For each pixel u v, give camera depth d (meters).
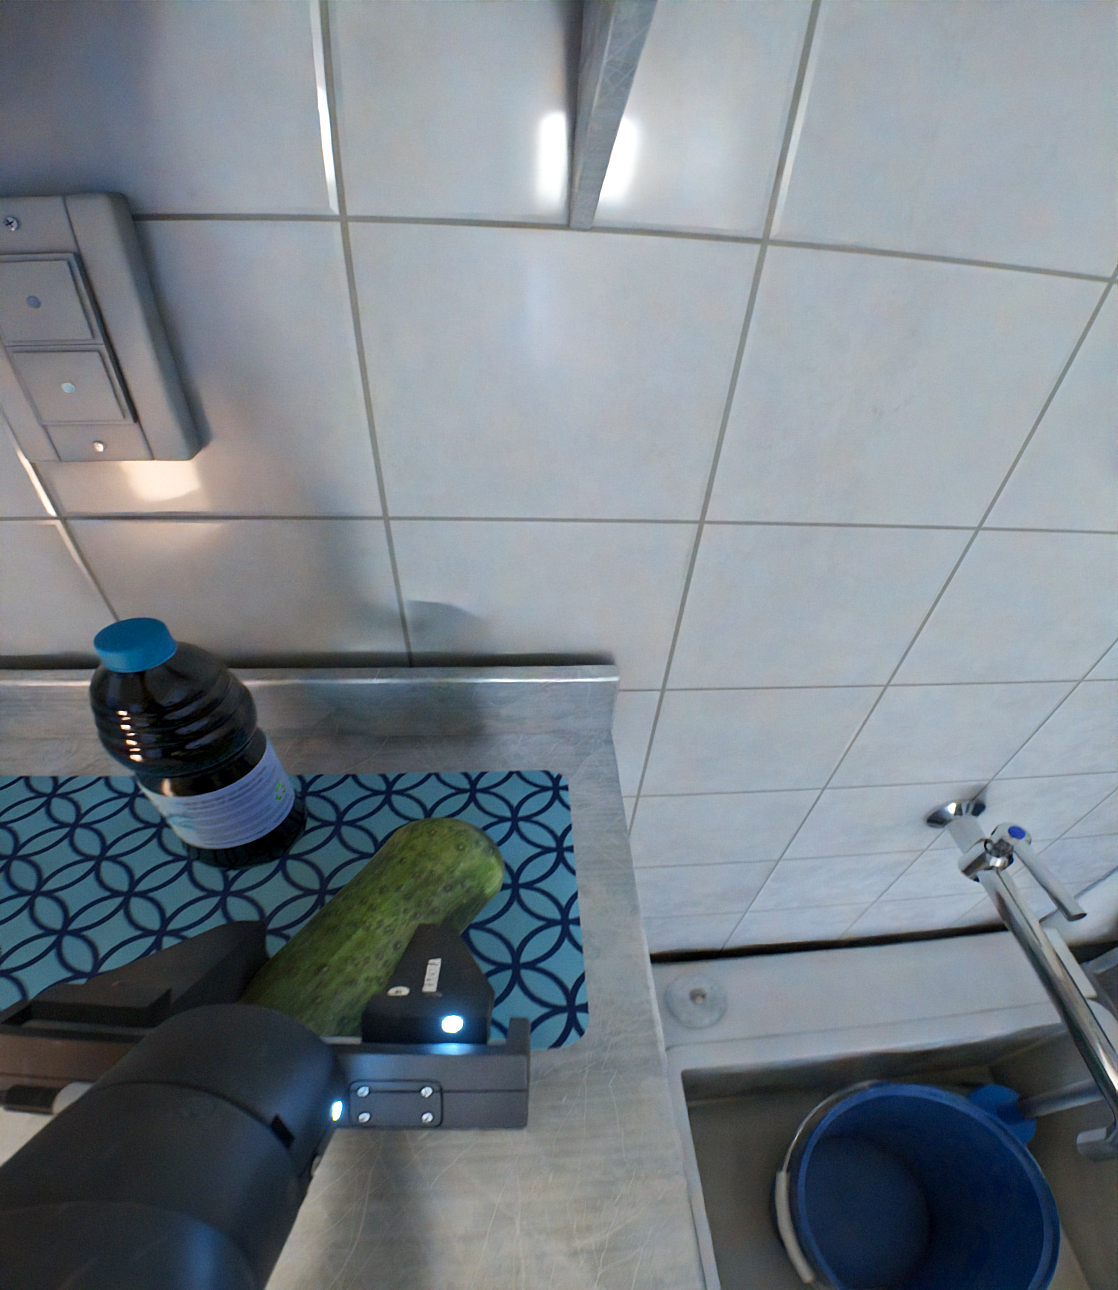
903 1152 0.809
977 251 0.253
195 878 0.310
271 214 0.222
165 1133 0.113
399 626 0.372
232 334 0.251
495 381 0.276
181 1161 0.108
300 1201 0.126
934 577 0.383
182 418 0.265
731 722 0.467
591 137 0.170
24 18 0.167
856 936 0.843
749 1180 0.799
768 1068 0.742
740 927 0.772
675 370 0.280
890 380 0.291
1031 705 0.489
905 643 0.423
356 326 0.254
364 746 0.395
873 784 0.551
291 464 0.294
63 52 0.177
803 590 0.381
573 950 0.296
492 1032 0.263
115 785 0.351
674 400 0.290
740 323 0.268
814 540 0.355
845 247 0.249
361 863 0.326
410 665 0.396
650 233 0.240
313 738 0.397
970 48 0.201
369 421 0.284
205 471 0.292
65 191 0.207
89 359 0.235
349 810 0.352
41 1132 0.113
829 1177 0.802
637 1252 0.203
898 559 0.370
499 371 0.273
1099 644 0.444
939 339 0.279
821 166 0.227
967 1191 0.718
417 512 0.320
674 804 0.543
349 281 0.242
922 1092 0.717
